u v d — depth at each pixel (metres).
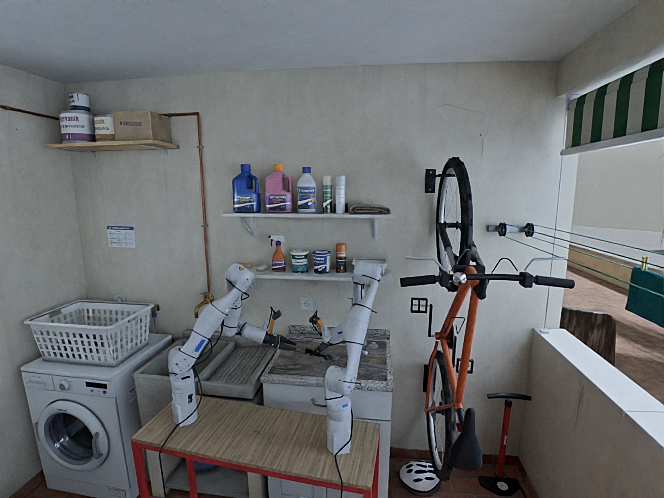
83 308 2.150
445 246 1.448
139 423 1.935
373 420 1.640
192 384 1.382
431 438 1.936
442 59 1.786
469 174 1.909
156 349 2.095
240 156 2.054
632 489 1.153
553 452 1.718
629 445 1.186
